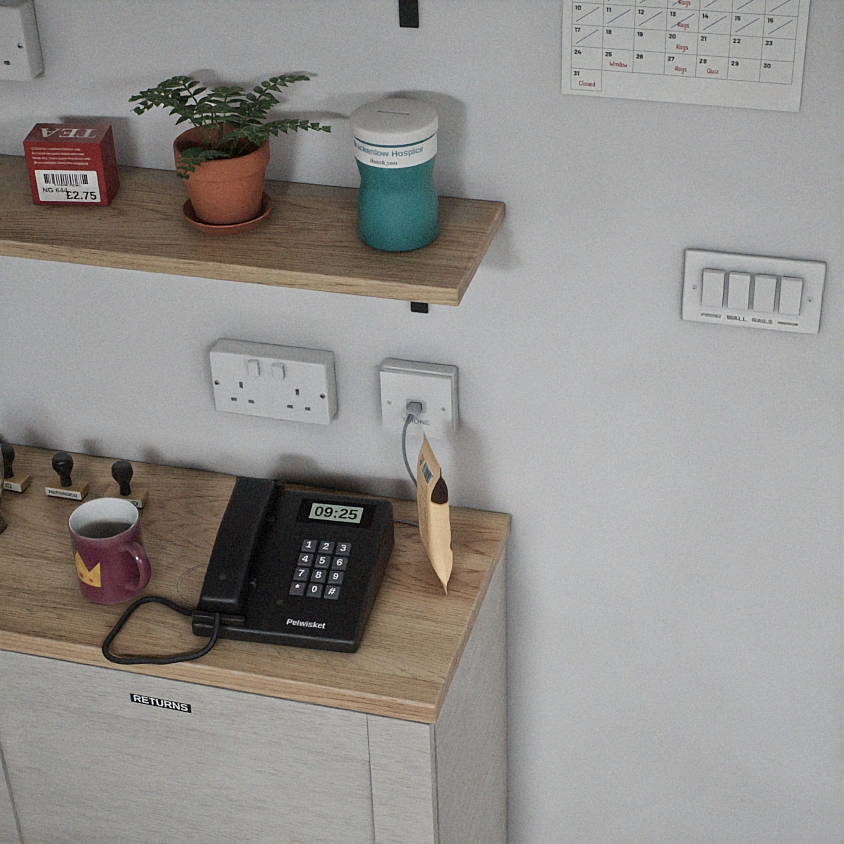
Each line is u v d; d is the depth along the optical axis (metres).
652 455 1.989
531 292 1.914
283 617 1.904
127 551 1.939
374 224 1.756
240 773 1.972
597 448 2.005
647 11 1.698
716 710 2.175
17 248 1.823
